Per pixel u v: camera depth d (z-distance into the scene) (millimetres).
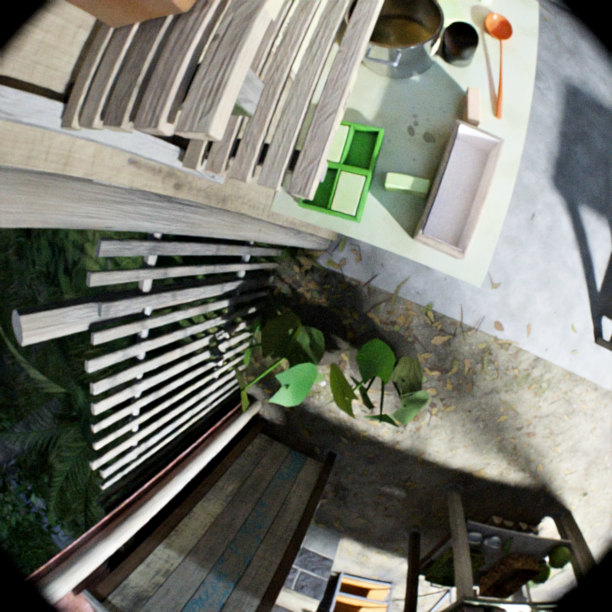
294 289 1642
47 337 529
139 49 130
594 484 1155
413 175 581
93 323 650
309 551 1606
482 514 1448
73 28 144
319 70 258
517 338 1298
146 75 136
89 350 2233
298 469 1485
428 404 1487
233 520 1047
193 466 1142
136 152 270
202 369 1244
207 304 1106
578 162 1046
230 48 113
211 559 830
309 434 1742
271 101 278
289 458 1550
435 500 1541
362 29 234
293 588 1296
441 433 1486
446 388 1450
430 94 536
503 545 1122
